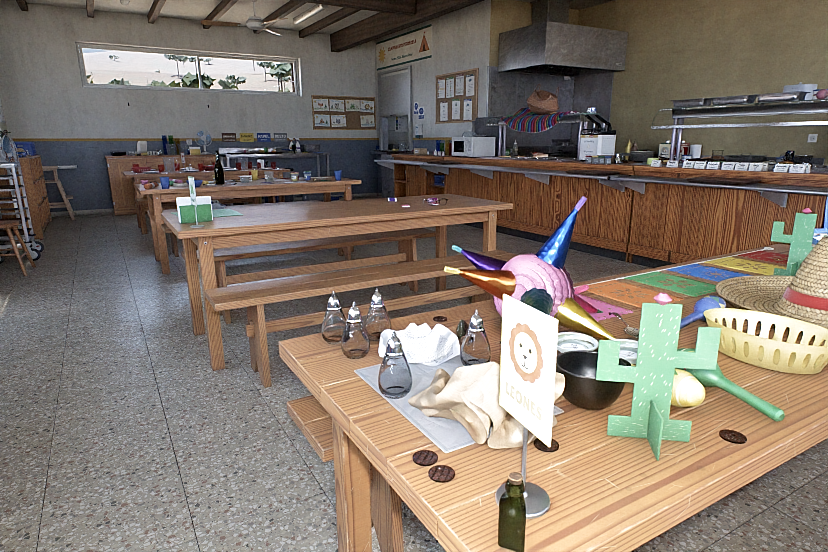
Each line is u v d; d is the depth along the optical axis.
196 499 1.761
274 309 3.709
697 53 6.591
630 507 0.615
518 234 6.339
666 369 0.725
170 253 5.539
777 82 5.879
